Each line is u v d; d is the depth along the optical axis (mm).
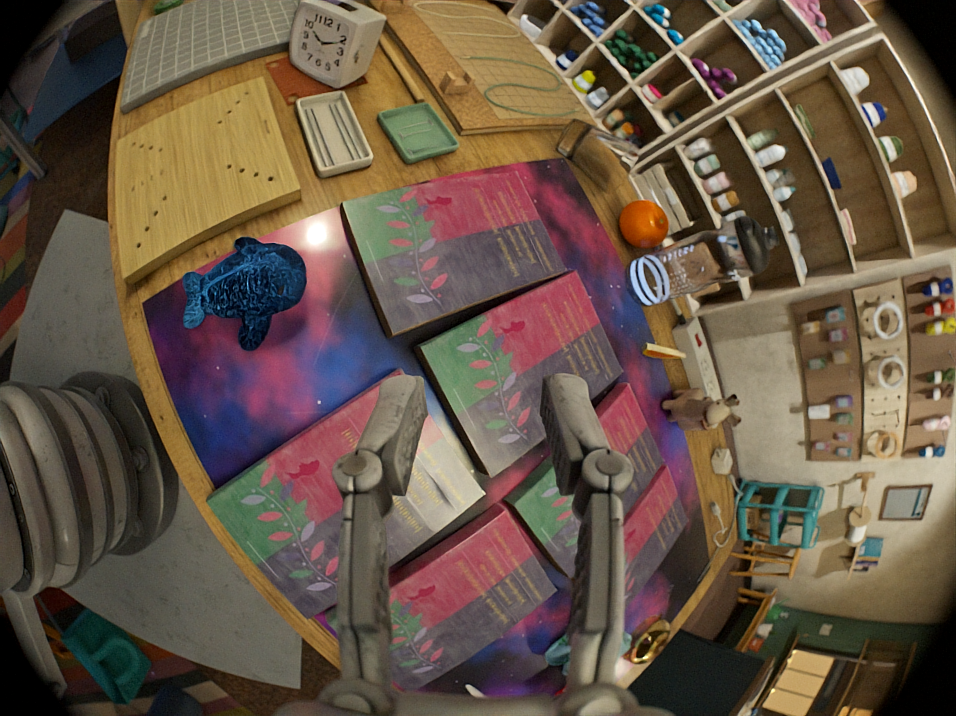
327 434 255
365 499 63
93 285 209
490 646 305
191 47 196
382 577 53
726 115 964
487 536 301
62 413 106
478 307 352
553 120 435
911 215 436
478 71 388
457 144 354
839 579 1125
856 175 653
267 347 260
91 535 95
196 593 225
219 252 246
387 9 329
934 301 429
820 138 734
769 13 489
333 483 251
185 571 226
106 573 161
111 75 366
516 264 350
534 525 324
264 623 255
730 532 571
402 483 79
